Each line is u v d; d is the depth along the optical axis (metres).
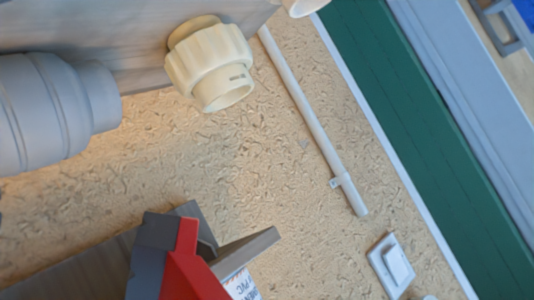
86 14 0.290
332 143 0.687
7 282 0.338
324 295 0.544
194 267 0.086
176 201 0.464
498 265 1.630
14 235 0.354
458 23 1.493
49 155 0.280
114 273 0.374
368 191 0.696
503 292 1.654
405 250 0.694
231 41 0.366
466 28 1.480
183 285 0.084
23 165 0.274
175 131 0.501
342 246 0.603
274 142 0.601
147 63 0.417
